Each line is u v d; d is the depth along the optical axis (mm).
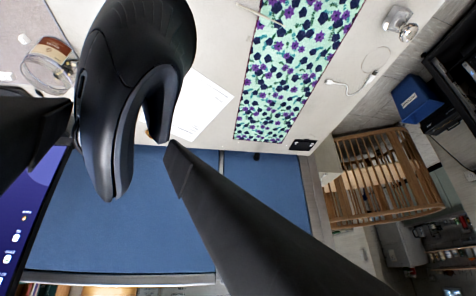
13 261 324
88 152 70
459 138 1353
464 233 2733
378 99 1609
